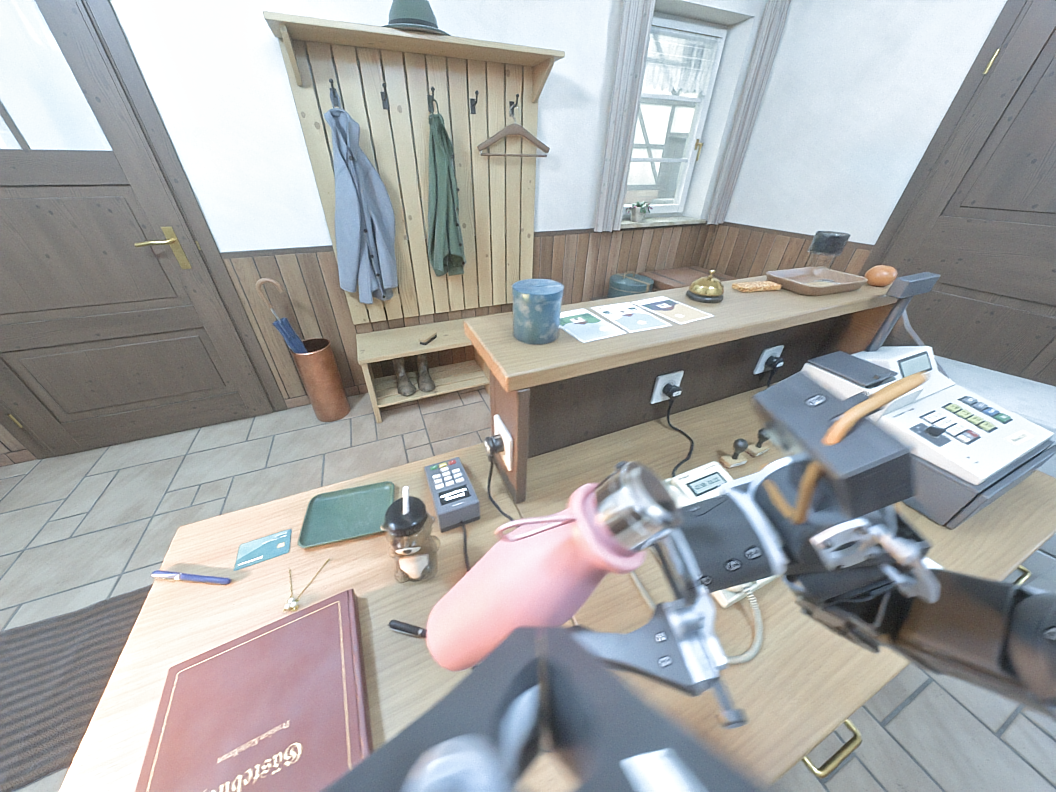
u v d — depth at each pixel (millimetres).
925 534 668
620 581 589
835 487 172
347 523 674
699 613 206
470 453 845
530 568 222
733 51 2295
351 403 2283
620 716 80
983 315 1673
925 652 258
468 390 2425
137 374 1805
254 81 1469
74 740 945
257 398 2097
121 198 1471
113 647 1126
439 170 1746
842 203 2091
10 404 1662
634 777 64
